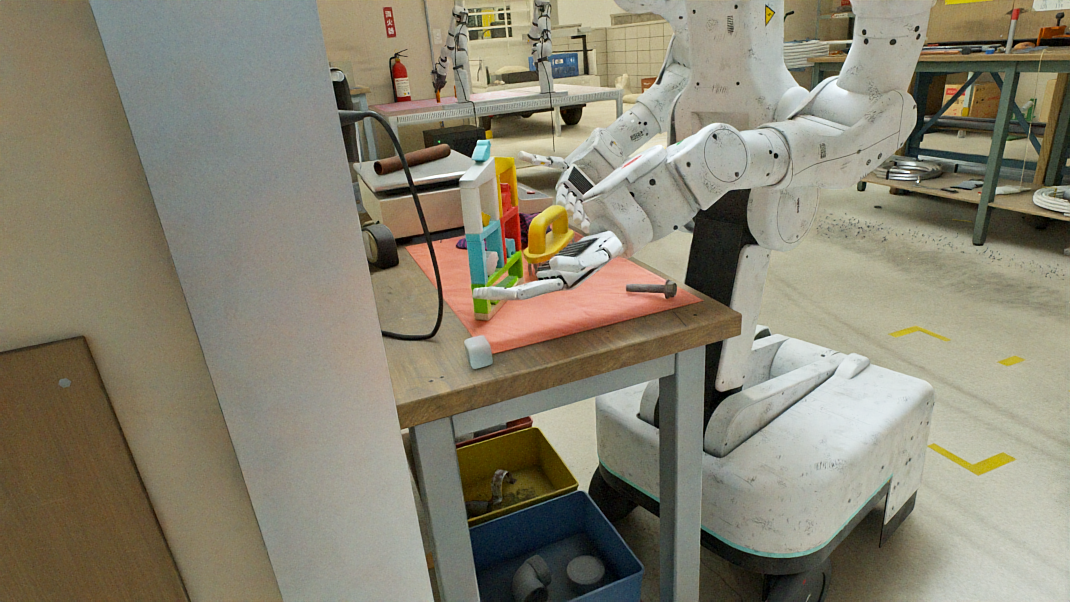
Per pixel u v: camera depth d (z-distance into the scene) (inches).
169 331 18.54
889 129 33.03
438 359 28.31
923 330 88.97
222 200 14.69
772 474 41.08
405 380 26.75
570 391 29.48
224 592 22.08
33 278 16.83
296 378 16.79
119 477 19.07
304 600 19.23
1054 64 100.35
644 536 57.08
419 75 219.77
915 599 48.63
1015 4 121.59
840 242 126.37
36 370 17.27
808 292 104.70
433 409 25.54
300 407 17.11
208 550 21.32
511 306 33.19
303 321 16.35
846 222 138.19
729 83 38.14
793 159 32.08
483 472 54.50
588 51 306.89
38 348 17.12
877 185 165.36
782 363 56.85
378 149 212.61
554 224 39.66
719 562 53.59
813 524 41.14
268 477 17.44
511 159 33.19
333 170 15.38
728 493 41.88
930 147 204.37
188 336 18.78
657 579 52.48
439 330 31.24
